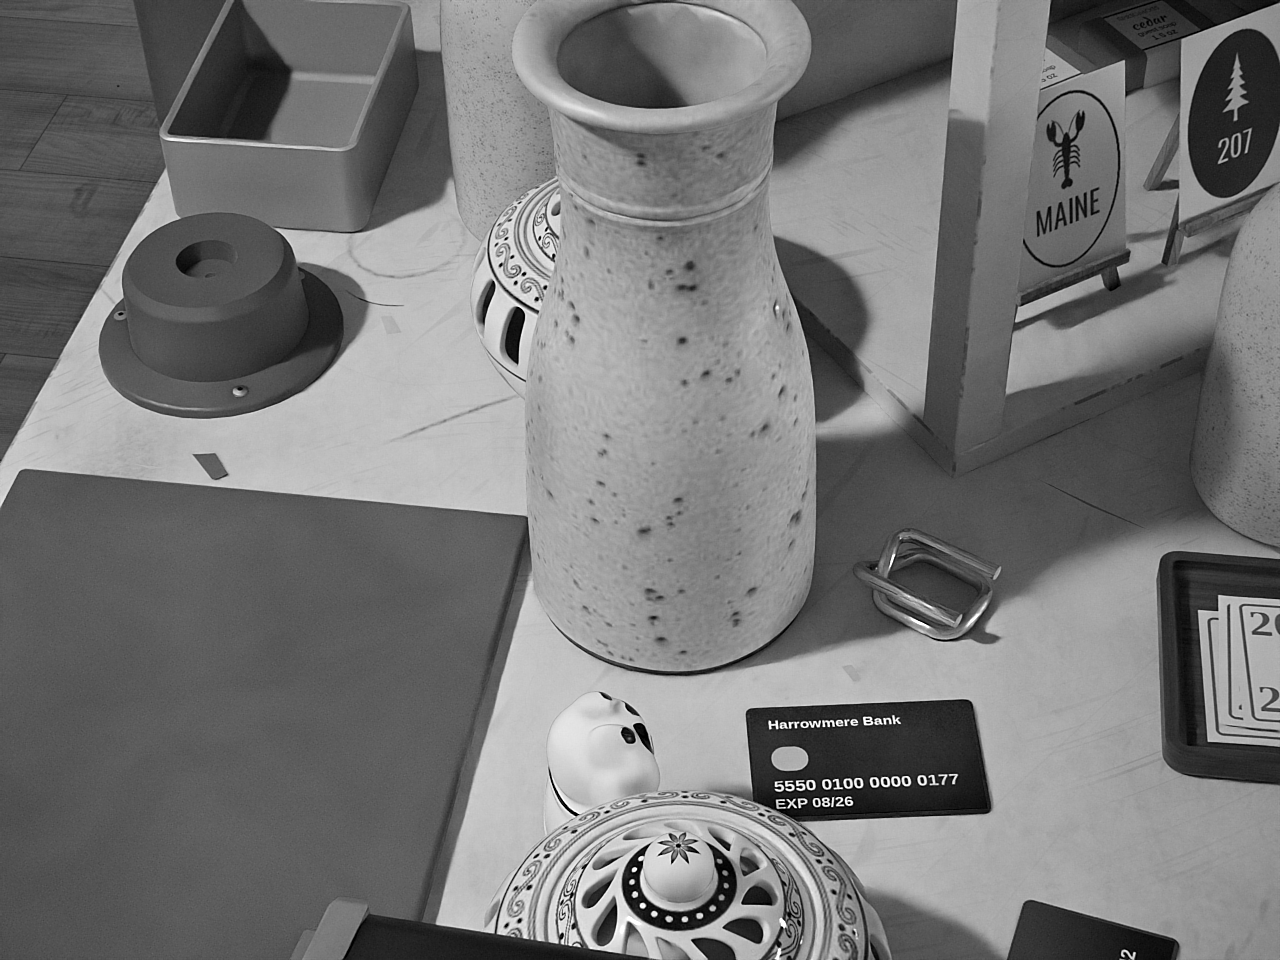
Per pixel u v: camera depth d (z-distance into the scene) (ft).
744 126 2.358
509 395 3.225
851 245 3.384
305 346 3.279
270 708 2.771
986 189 2.743
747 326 2.542
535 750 2.746
